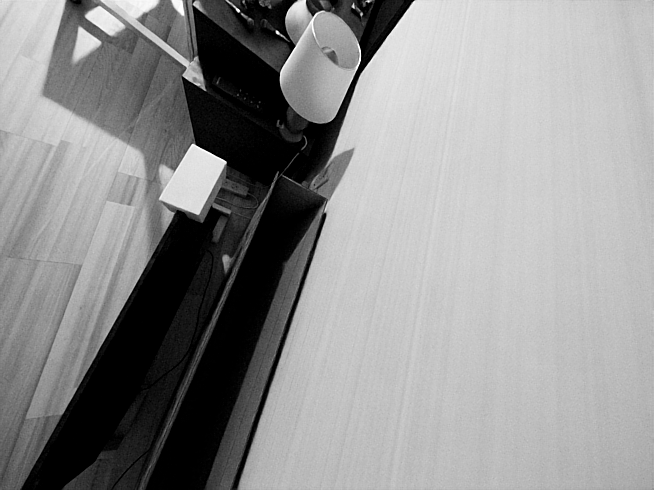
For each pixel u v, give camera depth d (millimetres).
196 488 569
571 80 188
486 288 181
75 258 805
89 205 840
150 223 931
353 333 305
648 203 125
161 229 949
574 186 157
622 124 148
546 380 132
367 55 881
